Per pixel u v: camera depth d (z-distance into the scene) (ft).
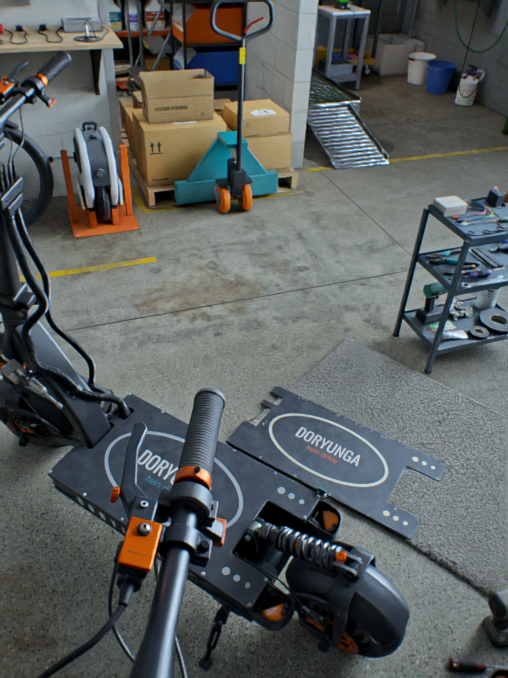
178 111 11.607
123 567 1.392
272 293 9.830
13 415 6.331
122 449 5.922
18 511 6.353
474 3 18.118
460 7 18.715
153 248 10.844
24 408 6.292
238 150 11.097
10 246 4.645
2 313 5.199
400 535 6.278
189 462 1.747
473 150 15.422
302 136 13.559
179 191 11.886
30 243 4.629
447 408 7.762
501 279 7.765
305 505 5.410
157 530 1.480
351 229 11.719
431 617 5.609
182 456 1.794
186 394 7.864
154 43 16.433
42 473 6.760
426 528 6.316
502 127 16.974
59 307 9.296
